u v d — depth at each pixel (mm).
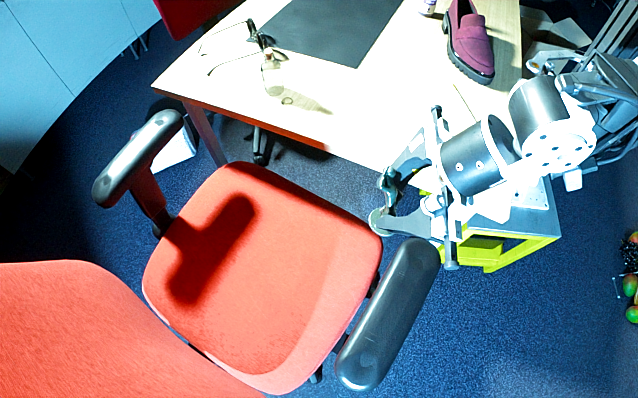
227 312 585
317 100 569
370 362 373
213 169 1355
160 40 1844
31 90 1101
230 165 748
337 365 376
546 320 1054
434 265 430
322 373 996
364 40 656
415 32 685
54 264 351
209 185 712
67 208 1263
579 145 156
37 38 998
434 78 606
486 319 1070
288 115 552
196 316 582
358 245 651
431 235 248
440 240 252
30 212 1249
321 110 558
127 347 322
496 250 1040
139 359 315
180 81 602
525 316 1067
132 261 1159
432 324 1070
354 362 374
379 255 655
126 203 1277
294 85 588
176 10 919
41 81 1137
